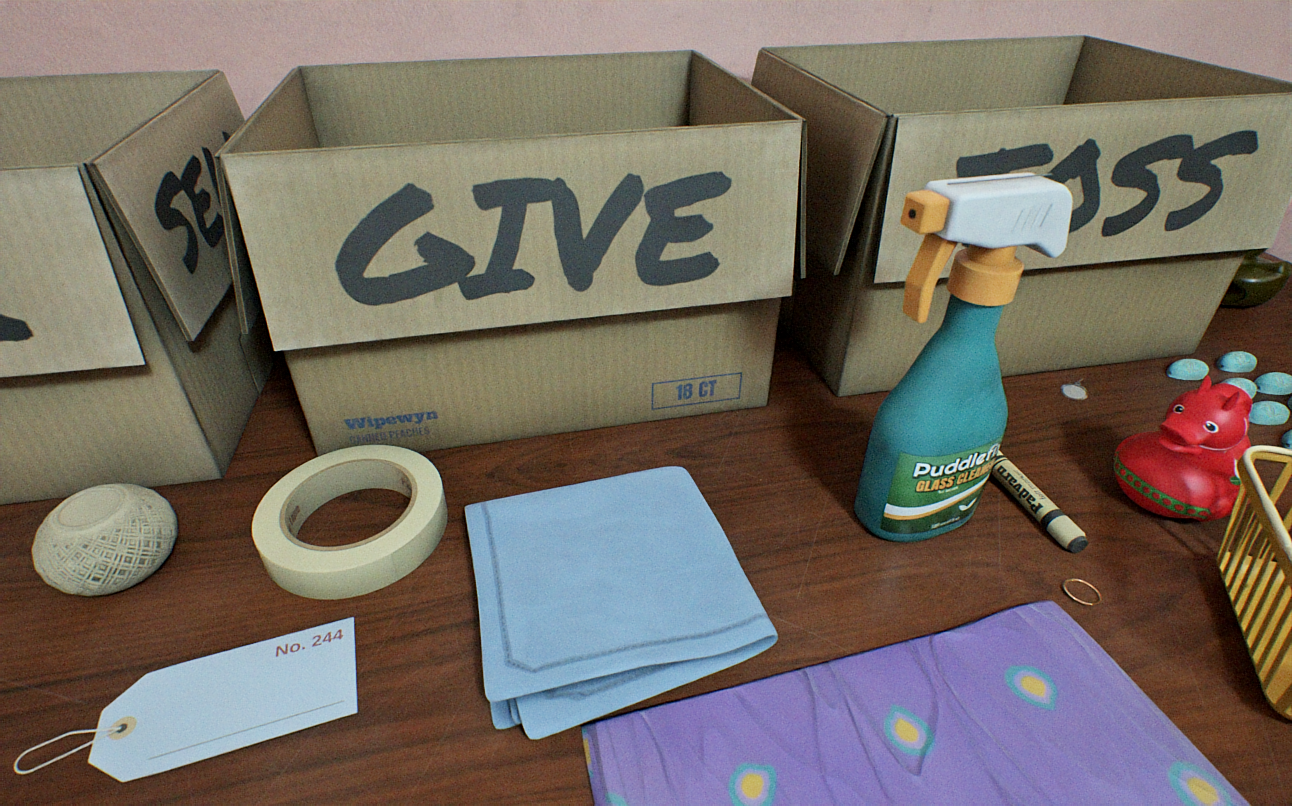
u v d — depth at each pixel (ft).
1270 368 2.017
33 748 1.120
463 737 1.138
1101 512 1.549
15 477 1.532
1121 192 1.669
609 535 1.425
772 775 1.074
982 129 1.529
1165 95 2.063
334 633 1.291
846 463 1.683
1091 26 2.491
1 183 1.206
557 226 1.426
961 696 1.180
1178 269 1.880
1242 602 1.339
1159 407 1.865
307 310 1.390
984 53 2.282
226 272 1.648
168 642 1.282
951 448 1.330
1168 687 1.208
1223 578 1.346
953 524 1.477
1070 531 1.441
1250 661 1.249
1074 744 1.109
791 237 1.542
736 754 1.099
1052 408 1.861
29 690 1.205
